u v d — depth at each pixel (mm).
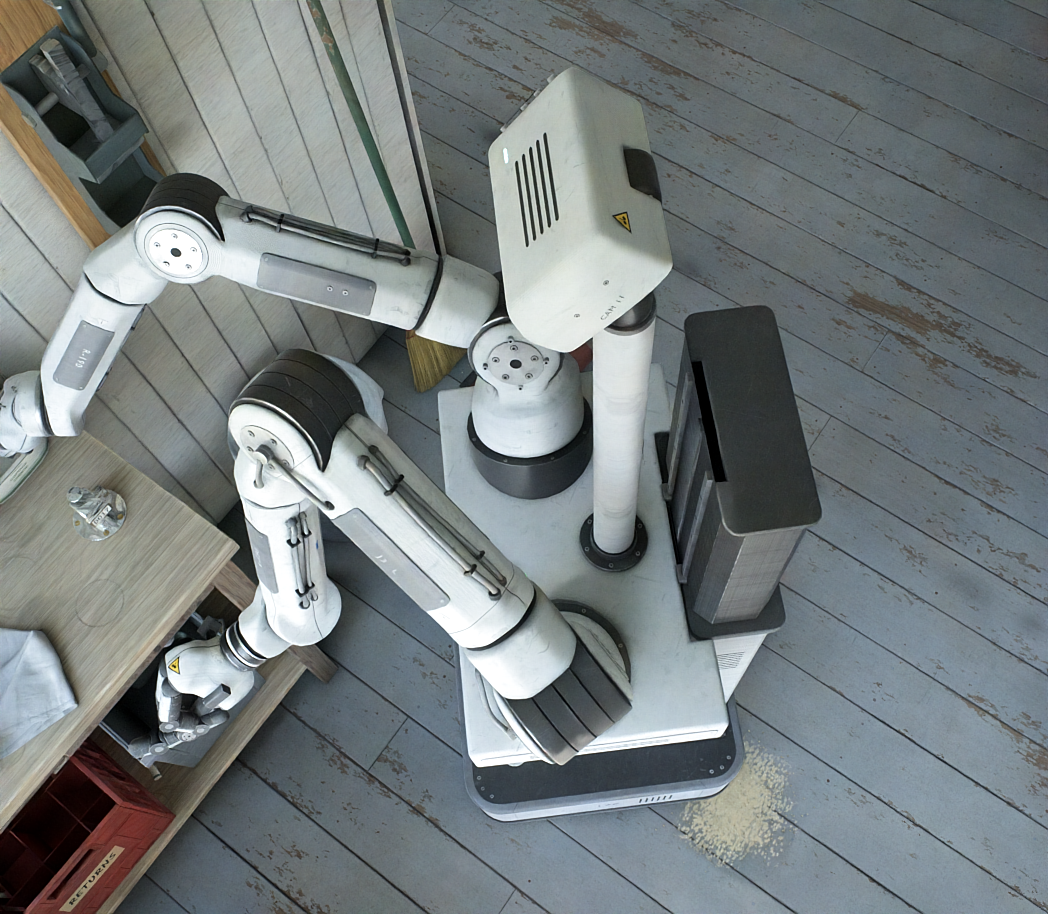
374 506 954
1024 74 2928
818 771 2215
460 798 2234
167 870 2207
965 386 2555
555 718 1042
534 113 715
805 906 2113
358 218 2316
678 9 3096
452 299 1203
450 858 2186
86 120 1431
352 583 2439
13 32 1358
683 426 1183
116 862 1978
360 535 972
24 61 1390
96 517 1544
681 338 2652
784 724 2258
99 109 1426
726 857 2157
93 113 1421
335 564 2460
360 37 1988
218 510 2480
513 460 1342
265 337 2258
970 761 2207
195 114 1736
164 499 1601
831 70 2973
